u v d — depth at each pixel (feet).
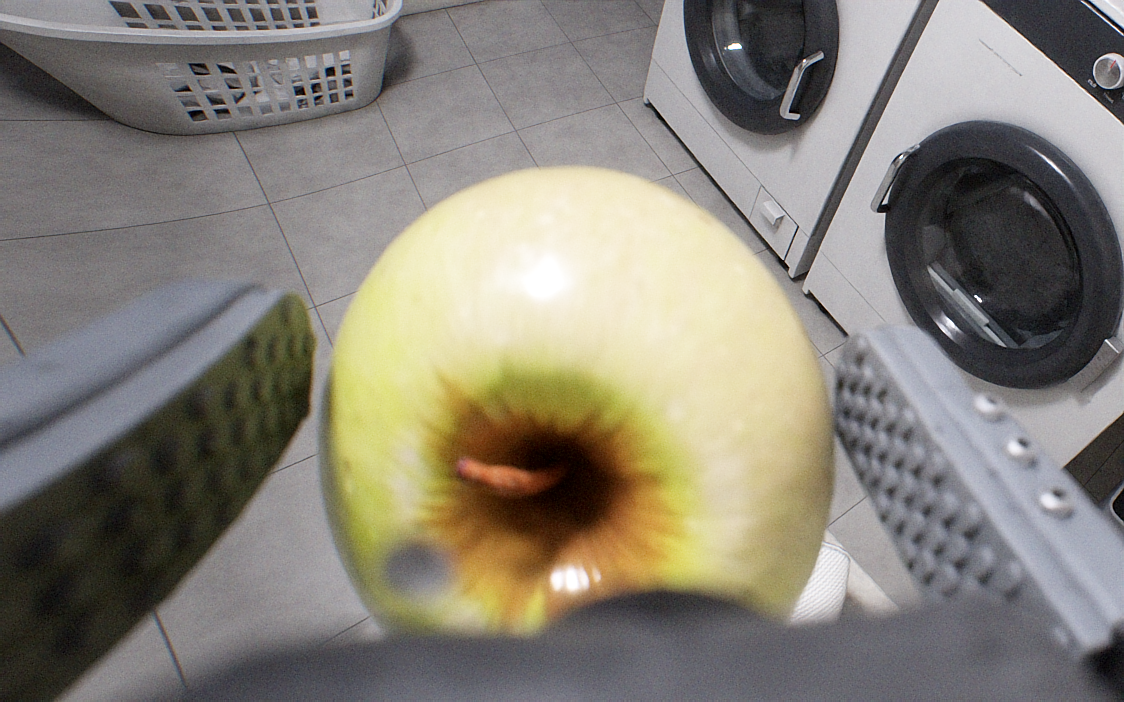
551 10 6.430
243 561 2.753
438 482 0.207
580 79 6.024
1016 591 0.211
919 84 4.241
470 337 0.214
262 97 4.265
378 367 0.209
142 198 3.528
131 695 2.426
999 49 3.845
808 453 0.275
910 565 0.271
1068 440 4.500
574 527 0.252
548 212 0.250
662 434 0.233
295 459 3.094
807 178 5.100
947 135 4.070
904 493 0.274
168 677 2.476
